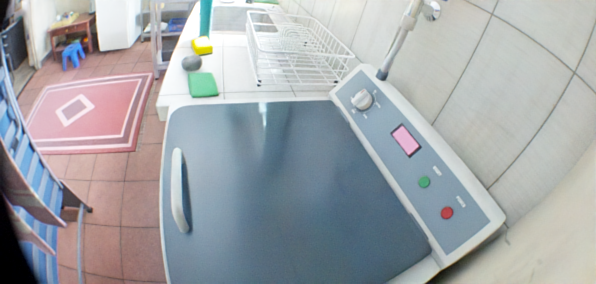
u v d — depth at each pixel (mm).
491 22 340
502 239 272
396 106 466
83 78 1157
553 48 236
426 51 495
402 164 405
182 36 725
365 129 484
